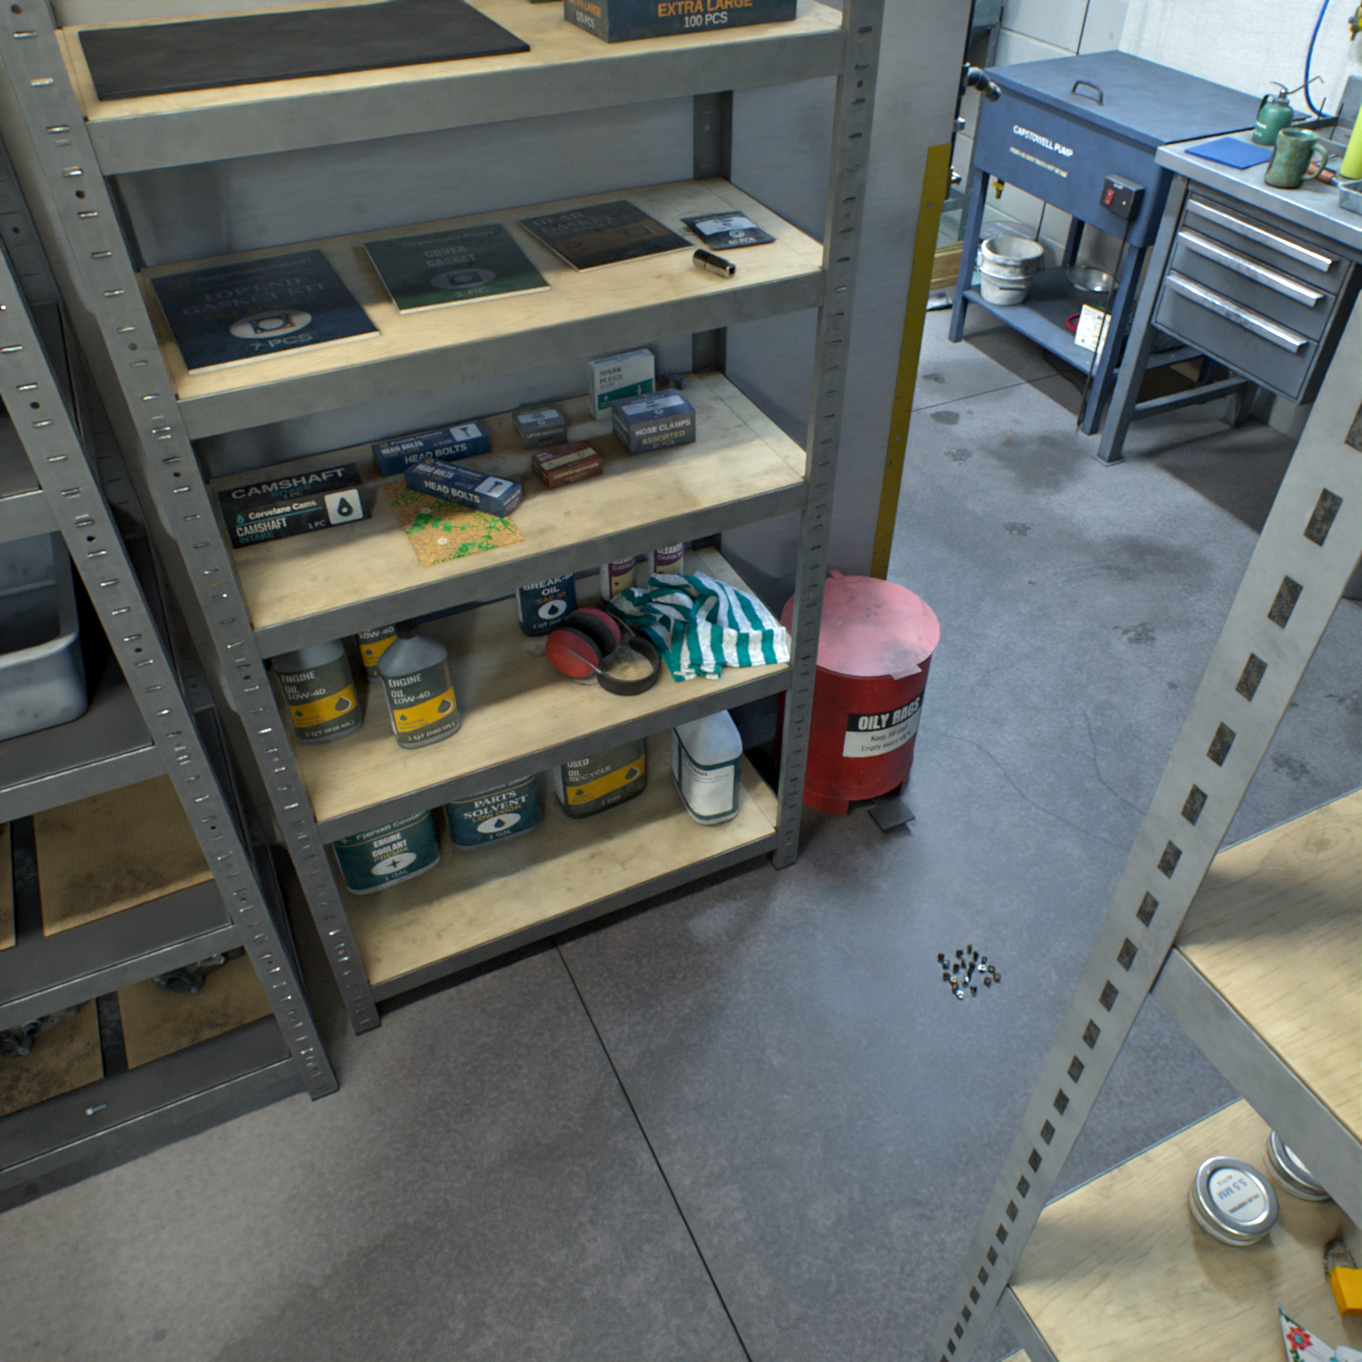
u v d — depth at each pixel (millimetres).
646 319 1405
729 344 1985
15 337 1028
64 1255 1748
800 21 1316
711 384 1916
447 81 1142
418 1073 1973
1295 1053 505
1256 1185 859
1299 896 569
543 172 1661
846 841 2361
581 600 2075
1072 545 3149
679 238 1550
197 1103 1807
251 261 1482
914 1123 1907
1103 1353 796
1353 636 2857
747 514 1677
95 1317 1683
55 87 1003
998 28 4101
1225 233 2860
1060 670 2760
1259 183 2711
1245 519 3245
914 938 2182
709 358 1958
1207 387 3498
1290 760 2536
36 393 1064
